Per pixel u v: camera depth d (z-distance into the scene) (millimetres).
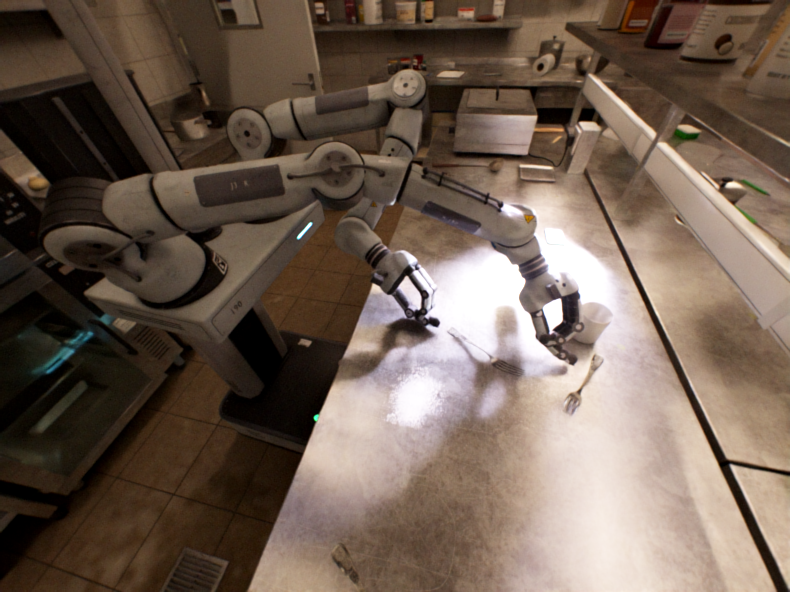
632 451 512
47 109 530
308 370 1366
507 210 561
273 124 729
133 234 471
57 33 1470
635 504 460
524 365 633
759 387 584
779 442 515
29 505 1109
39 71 1441
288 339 1494
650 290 773
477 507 464
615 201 1087
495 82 2525
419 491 481
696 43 619
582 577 406
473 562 420
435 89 3266
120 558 1129
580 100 1561
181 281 574
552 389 594
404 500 473
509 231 562
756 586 395
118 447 1409
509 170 1294
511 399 582
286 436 1168
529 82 2476
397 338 692
